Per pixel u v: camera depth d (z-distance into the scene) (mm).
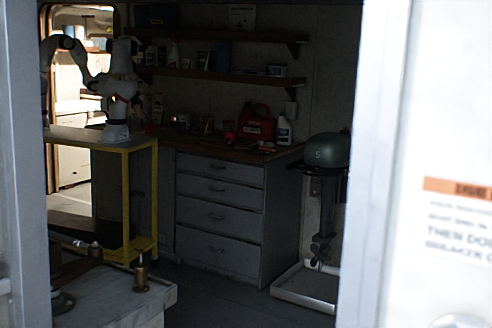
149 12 3977
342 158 3109
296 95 3684
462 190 803
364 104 847
